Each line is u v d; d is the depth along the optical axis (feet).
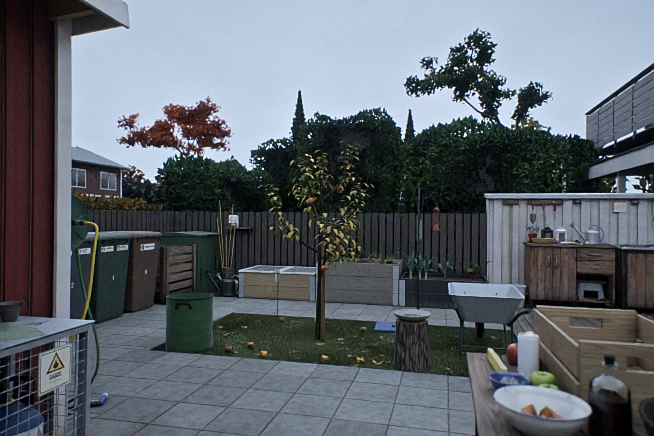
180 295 16.031
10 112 7.986
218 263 27.371
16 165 8.179
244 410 10.308
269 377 12.403
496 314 14.343
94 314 18.376
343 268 23.151
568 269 21.821
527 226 23.220
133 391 11.404
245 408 10.421
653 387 3.876
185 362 13.625
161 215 27.049
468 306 14.458
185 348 14.815
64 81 8.978
